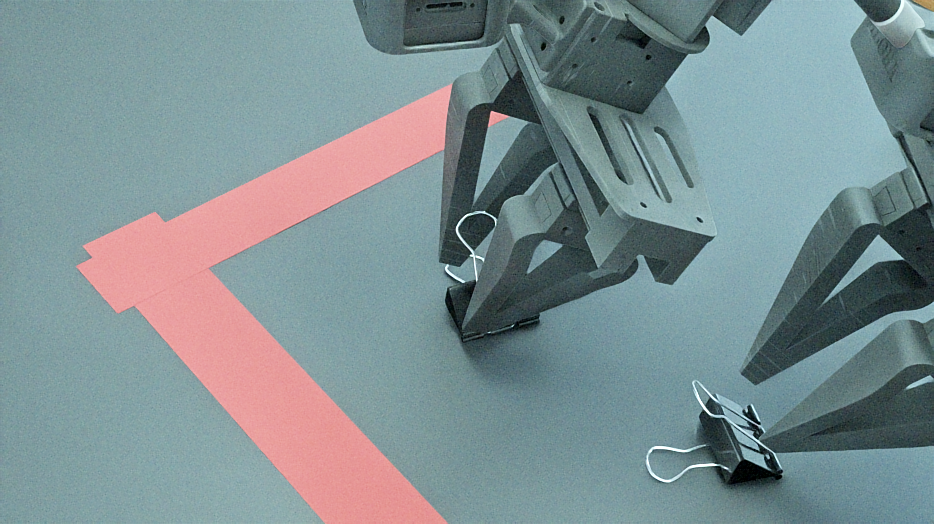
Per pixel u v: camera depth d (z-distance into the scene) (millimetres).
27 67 812
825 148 769
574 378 671
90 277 711
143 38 828
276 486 633
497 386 668
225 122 783
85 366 676
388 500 628
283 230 732
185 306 699
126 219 737
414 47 562
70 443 648
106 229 732
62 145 772
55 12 843
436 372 674
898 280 628
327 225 734
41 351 682
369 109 789
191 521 622
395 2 547
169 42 826
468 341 684
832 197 746
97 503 628
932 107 500
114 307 699
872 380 567
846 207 606
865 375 571
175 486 633
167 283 708
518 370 674
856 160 763
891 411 593
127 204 743
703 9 593
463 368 675
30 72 809
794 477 636
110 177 756
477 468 639
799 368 675
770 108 789
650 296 703
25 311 698
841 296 633
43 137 776
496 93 655
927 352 558
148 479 636
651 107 632
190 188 751
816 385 668
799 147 770
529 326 691
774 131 778
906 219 599
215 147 770
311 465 640
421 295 704
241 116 786
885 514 624
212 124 782
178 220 736
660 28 599
